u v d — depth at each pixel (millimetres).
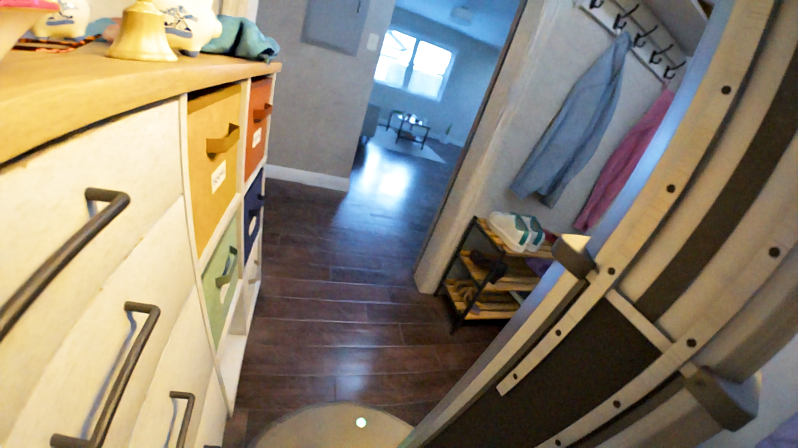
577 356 163
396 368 1040
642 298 133
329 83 1843
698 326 100
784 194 73
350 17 1617
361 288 1378
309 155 2110
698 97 107
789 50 62
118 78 140
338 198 2170
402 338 1181
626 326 137
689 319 110
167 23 270
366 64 1822
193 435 374
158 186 247
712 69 98
